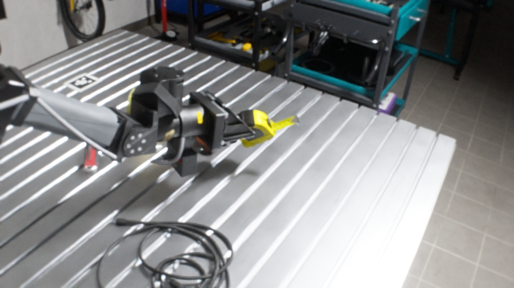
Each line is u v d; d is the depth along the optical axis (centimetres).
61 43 291.6
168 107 67.3
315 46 153.5
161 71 68.4
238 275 66.8
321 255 71.0
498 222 182.9
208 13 341.3
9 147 90.3
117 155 63.4
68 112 54.7
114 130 61.7
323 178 87.7
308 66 195.0
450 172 212.9
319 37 152.4
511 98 289.9
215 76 122.6
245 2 178.5
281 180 86.6
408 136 102.3
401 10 153.8
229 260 67.8
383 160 93.8
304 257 72.0
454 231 178.0
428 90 288.5
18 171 83.7
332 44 221.3
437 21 424.9
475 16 278.8
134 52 134.6
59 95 55.3
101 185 82.2
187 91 114.6
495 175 212.4
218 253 70.3
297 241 73.4
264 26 222.9
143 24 355.8
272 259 69.9
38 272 63.7
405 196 84.2
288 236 74.3
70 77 119.0
